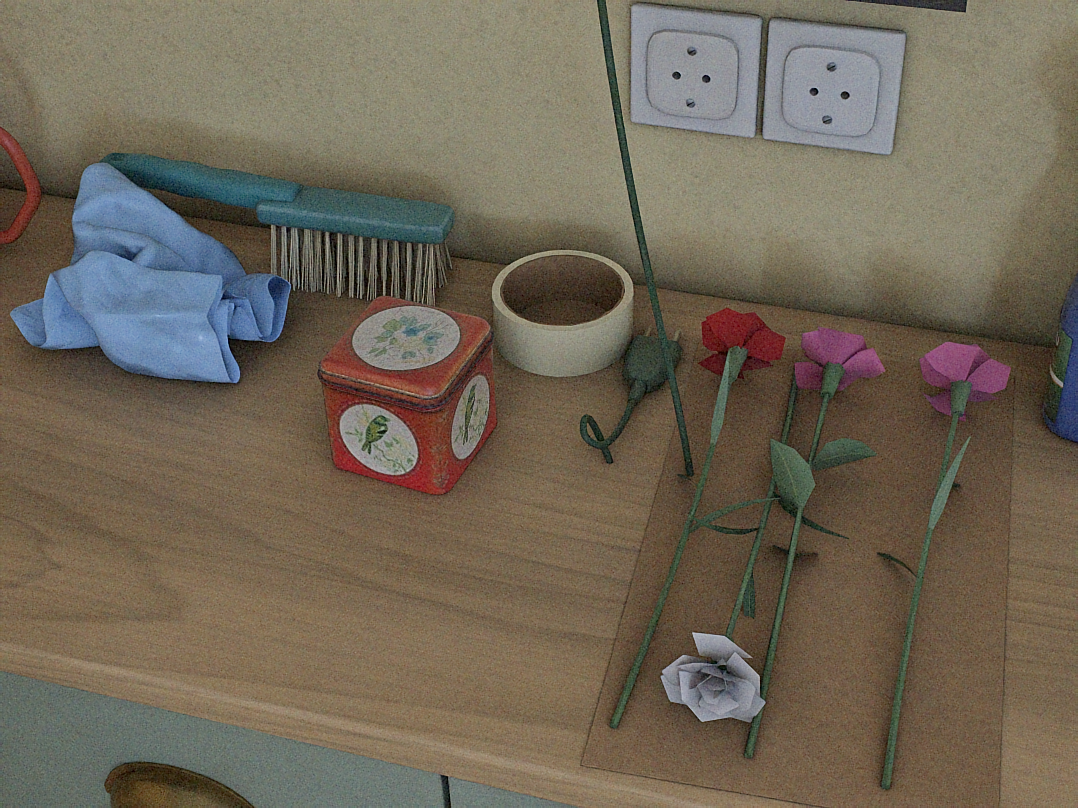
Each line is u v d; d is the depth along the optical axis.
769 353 1.043
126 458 1.029
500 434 1.035
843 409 1.040
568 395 1.062
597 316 1.127
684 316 1.124
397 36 1.111
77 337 1.095
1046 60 0.985
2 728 0.989
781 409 1.042
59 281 1.074
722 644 0.827
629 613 0.911
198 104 1.196
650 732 0.847
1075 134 1.007
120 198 1.118
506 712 0.862
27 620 0.924
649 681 0.873
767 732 0.844
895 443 1.014
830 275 1.121
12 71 1.231
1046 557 0.936
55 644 0.909
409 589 0.933
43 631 0.917
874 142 1.042
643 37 1.046
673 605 0.915
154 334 1.053
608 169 1.124
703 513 0.971
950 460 1.000
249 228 1.226
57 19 1.189
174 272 1.060
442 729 0.854
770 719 0.851
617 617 0.911
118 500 0.999
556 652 0.893
